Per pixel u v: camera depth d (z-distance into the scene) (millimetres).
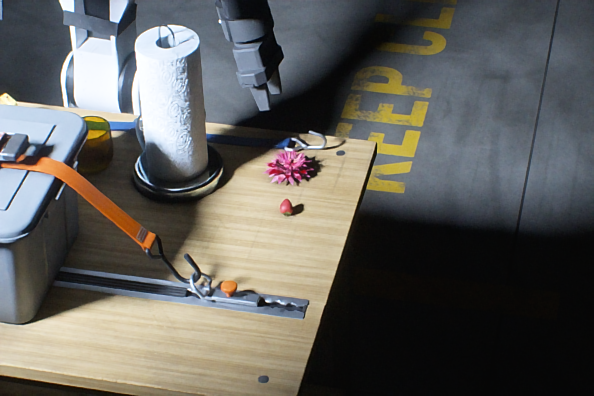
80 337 2567
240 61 2741
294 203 2825
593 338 3688
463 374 3607
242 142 2969
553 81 4518
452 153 4262
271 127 4377
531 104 4432
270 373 2492
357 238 3994
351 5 4867
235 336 2560
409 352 3668
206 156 2858
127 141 2985
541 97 4457
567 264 3895
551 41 4682
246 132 2997
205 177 2847
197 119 2782
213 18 4829
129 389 2492
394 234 4003
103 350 2542
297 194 2845
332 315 3169
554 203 4084
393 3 4870
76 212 2729
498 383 3582
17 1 4942
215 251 2728
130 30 3393
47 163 2539
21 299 2551
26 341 2563
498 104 4436
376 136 4331
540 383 3578
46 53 4702
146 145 2834
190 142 2796
